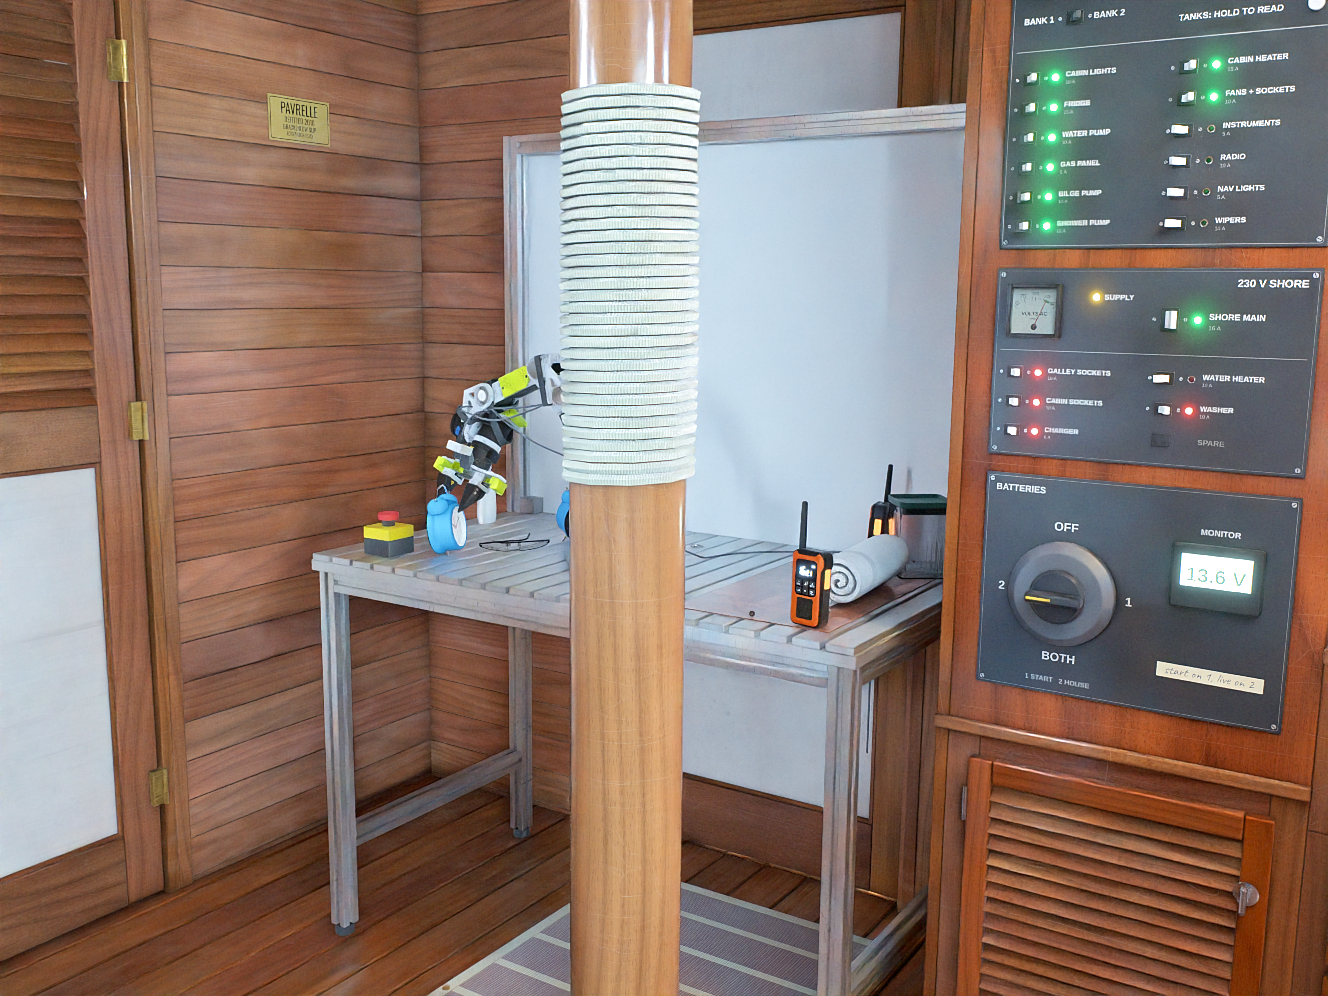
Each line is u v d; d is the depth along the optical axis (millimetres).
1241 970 1704
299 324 2890
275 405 2855
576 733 1029
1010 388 1789
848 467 2487
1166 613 1713
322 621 2471
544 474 2907
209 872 2829
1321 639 1616
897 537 2236
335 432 3012
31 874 2473
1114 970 1807
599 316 950
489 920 2636
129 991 2357
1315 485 1596
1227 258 1617
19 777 2443
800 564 1934
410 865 2883
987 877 1890
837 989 1939
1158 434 1687
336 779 2510
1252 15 1563
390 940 2550
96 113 2430
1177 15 1609
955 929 1950
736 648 1958
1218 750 1703
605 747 1010
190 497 2691
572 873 1056
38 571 2434
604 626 994
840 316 2454
